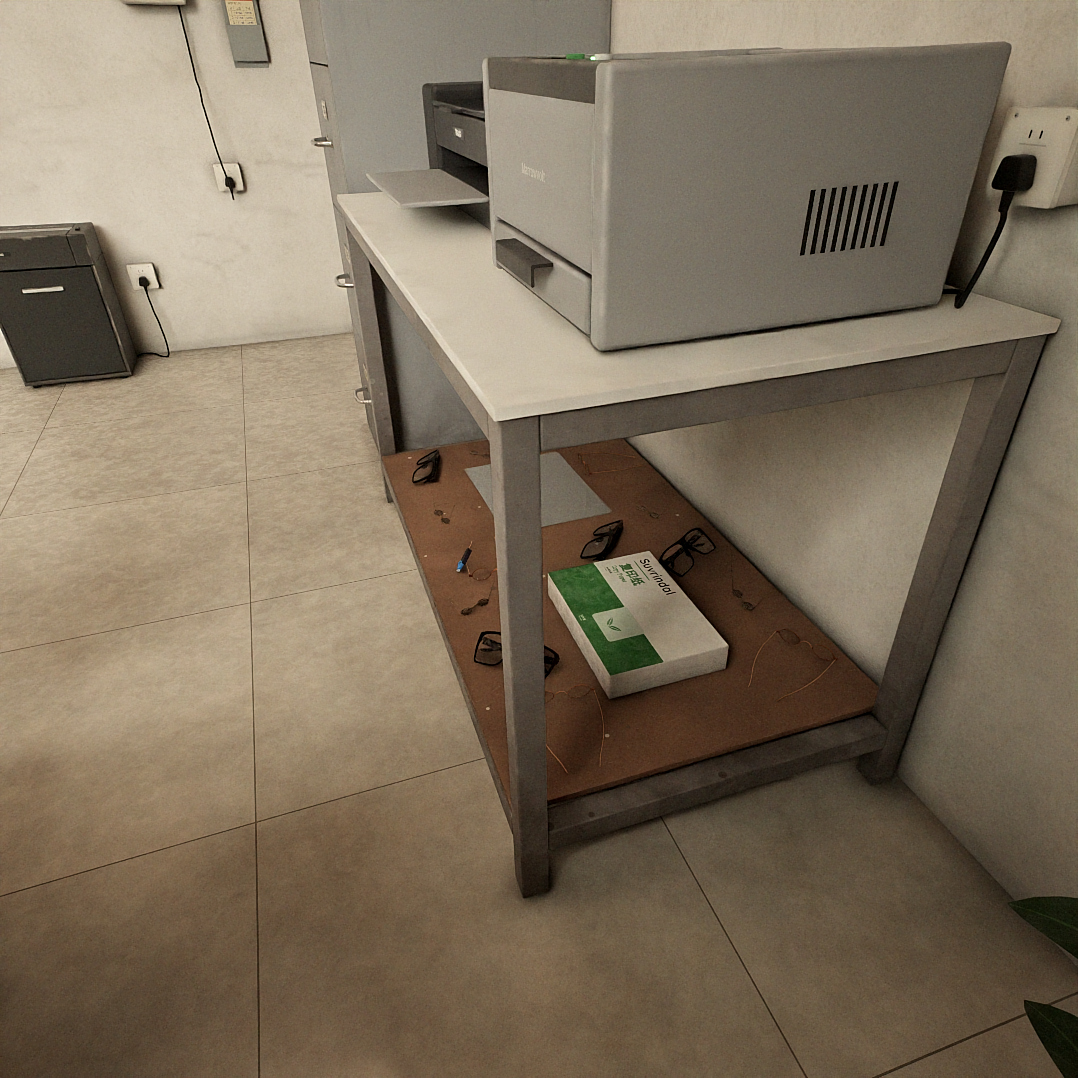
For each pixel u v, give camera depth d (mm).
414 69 1628
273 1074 913
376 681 1463
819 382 783
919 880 1103
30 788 1272
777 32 1201
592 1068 910
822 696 1215
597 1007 965
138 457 2298
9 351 2935
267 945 1040
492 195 1013
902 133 750
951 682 1105
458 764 1289
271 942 1043
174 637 1587
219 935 1053
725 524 1632
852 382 798
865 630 1262
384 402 1896
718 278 764
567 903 1079
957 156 782
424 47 1614
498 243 930
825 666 1273
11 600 1707
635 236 714
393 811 1213
